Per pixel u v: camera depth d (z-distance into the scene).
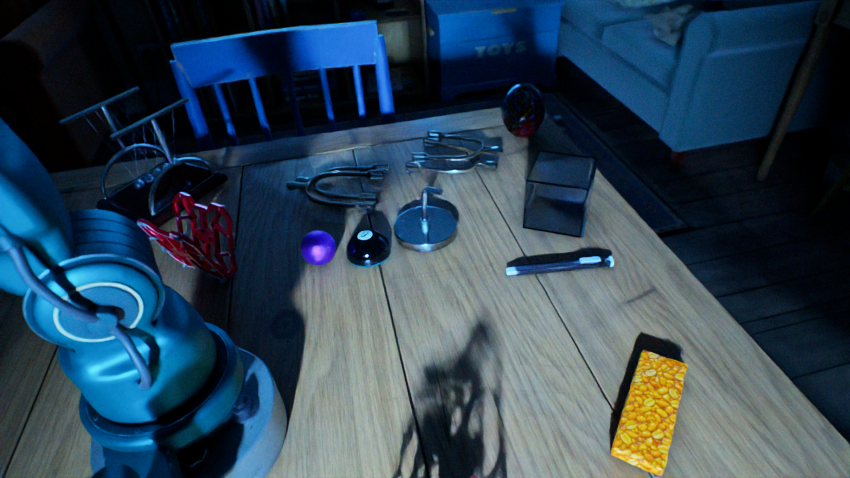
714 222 1.873
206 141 0.997
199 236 0.616
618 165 2.177
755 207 1.933
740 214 1.904
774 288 1.611
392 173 0.797
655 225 1.860
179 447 0.369
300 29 0.947
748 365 0.506
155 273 0.319
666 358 0.497
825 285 1.614
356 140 0.882
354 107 2.640
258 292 0.605
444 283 0.607
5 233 0.256
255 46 0.944
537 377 0.503
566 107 2.616
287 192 0.766
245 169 0.820
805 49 1.854
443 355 0.526
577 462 0.436
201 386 0.376
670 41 2.018
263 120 1.017
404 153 0.843
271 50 0.958
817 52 1.726
